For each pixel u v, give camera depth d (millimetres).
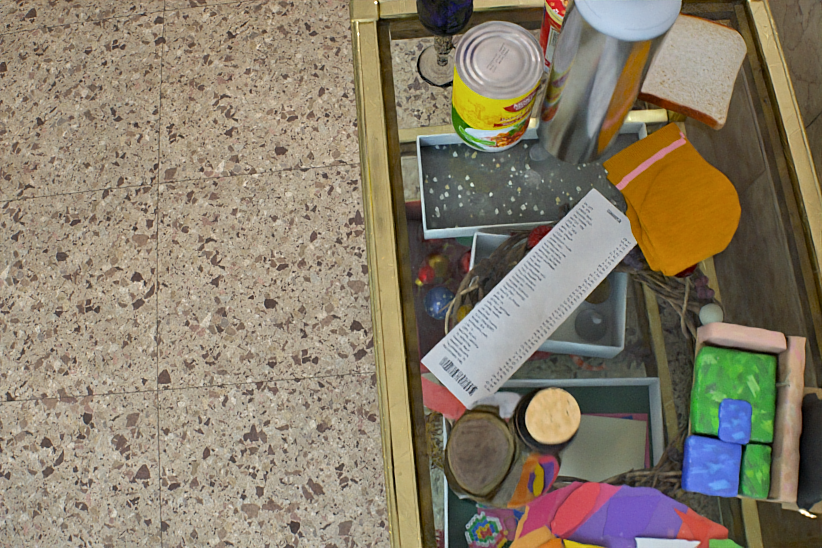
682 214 706
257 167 1492
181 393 1371
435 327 1241
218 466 1335
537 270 702
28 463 1336
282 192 1477
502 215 1020
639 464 926
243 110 1527
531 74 646
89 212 1469
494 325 689
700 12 789
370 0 780
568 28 565
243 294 1421
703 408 651
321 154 1498
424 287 1259
